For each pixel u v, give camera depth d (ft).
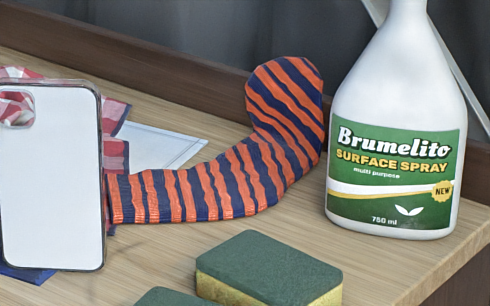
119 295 3.428
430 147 3.450
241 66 10.879
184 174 3.897
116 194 3.792
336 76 5.690
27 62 4.665
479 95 5.285
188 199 3.776
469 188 3.763
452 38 5.258
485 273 3.840
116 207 3.733
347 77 3.502
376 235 3.637
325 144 4.027
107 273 3.517
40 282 3.474
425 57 3.374
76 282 3.485
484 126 3.887
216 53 10.992
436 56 3.387
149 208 3.738
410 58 3.375
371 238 3.625
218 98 4.226
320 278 3.276
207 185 3.841
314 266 3.322
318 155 3.968
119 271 3.523
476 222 3.679
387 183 3.532
